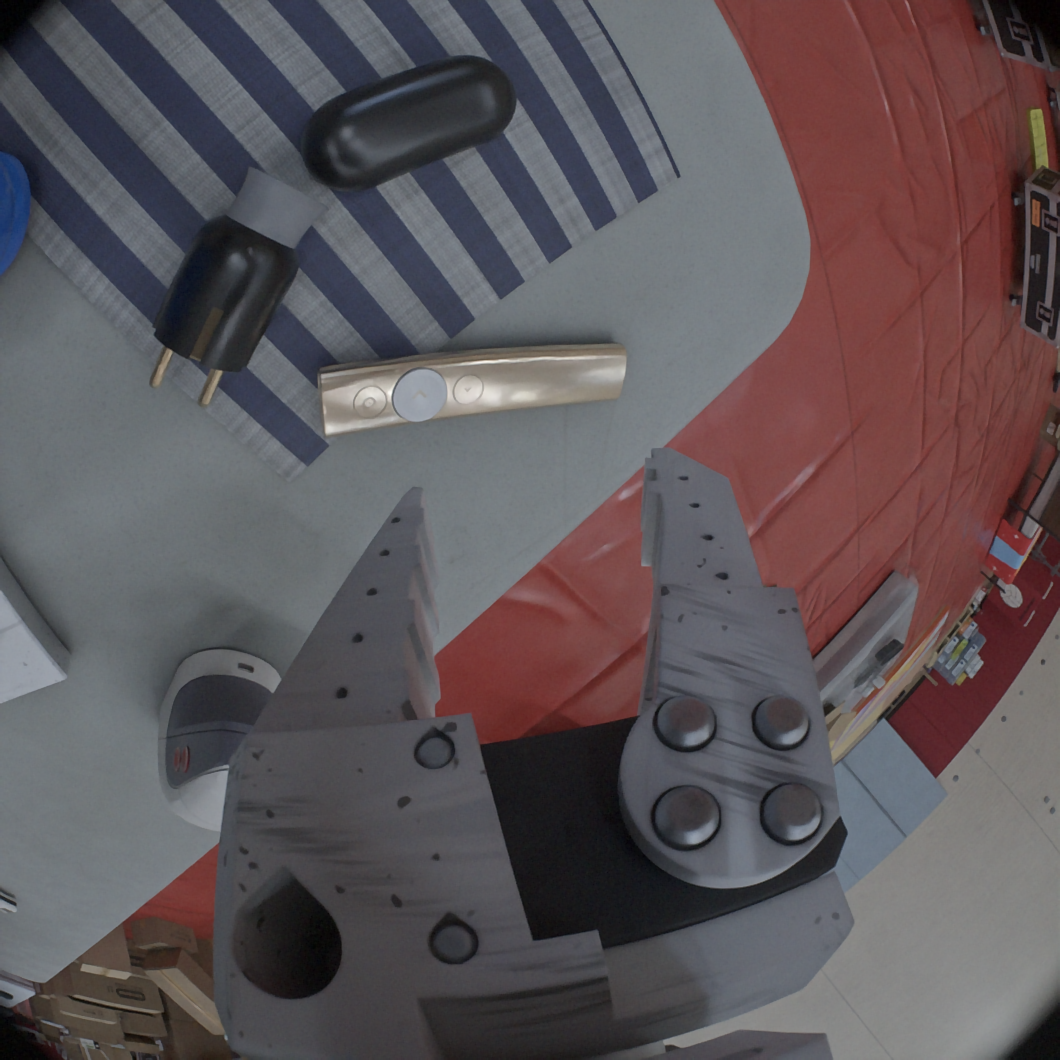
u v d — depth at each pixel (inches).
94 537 6.63
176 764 7.20
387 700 2.49
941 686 335.32
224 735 6.41
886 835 295.84
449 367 7.56
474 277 7.34
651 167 7.31
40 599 6.49
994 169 52.85
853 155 41.20
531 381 8.32
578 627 64.35
